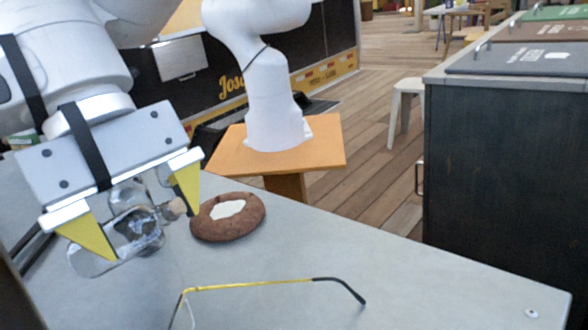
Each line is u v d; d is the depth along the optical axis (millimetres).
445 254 319
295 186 995
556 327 244
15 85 251
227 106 3326
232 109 3371
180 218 436
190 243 390
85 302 335
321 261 335
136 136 302
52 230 272
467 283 287
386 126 3035
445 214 1150
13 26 257
